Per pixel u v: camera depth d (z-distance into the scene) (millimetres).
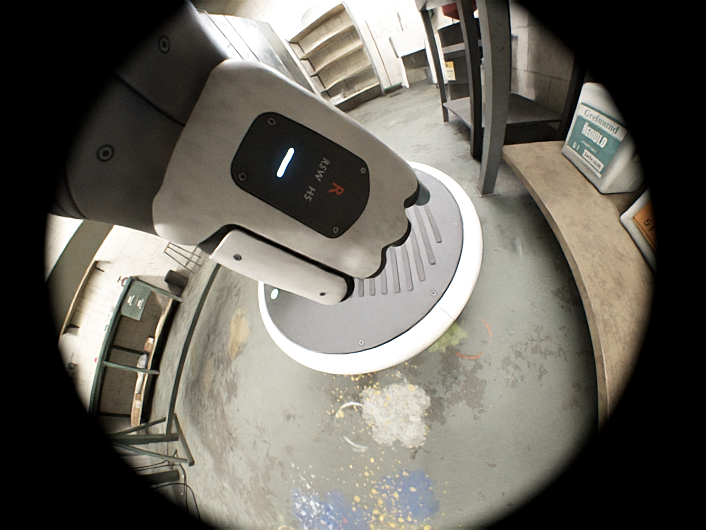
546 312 234
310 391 413
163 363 1253
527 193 373
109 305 1073
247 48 1035
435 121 871
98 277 973
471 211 202
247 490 250
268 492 238
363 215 54
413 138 865
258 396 476
